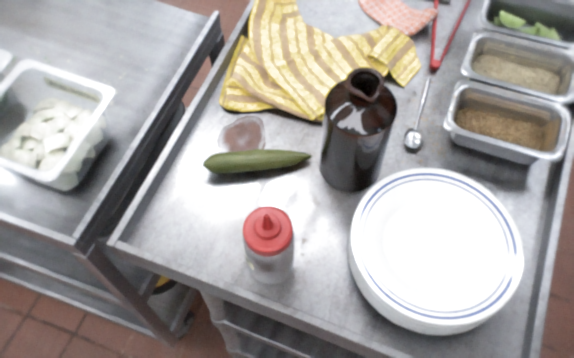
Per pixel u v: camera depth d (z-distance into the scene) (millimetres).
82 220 800
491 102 880
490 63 939
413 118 922
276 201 848
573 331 1594
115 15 1024
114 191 842
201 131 912
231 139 903
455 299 708
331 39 988
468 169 874
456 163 879
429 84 947
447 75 965
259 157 846
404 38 975
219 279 757
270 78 956
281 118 924
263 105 931
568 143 860
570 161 845
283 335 1065
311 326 738
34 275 1473
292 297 775
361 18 1032
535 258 802
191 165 880
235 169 846
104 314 1398
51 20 1017
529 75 913
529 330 739
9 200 841
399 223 769
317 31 998
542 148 860
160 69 964
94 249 842
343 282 785
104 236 1028
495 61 938
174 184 864
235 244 814
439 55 986
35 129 839
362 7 1041
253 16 991
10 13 1024
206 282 756
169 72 960
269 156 849
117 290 975
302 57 947
